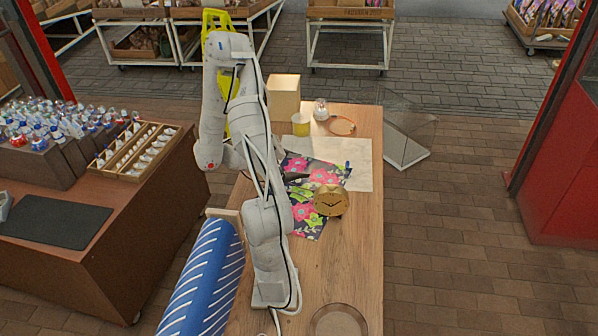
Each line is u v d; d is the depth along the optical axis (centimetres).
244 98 85.0
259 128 83.5
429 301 193.1
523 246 215.3
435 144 288.3
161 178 183.0
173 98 354.5
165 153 183.3
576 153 177.5
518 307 188.4
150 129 198.8
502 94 337.1
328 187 111.1
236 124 83.8
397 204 243.9
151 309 196.0
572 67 181.7
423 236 224.0
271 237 81.1
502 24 456.7
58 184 164.6
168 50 377.8
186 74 389.4
